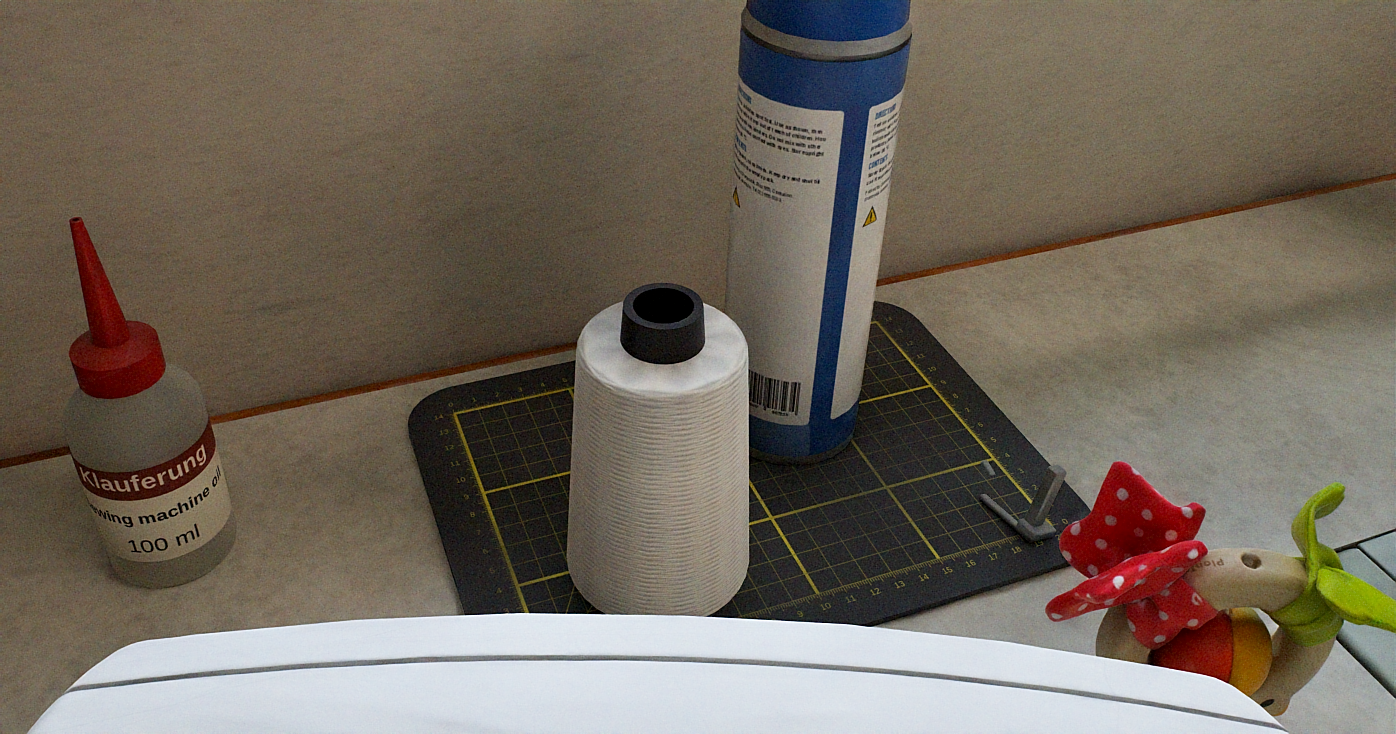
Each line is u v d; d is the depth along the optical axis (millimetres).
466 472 477
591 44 487
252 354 509
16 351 469
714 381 365
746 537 418
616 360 370
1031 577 446
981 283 602
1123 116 619
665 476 374
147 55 426
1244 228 652
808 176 409
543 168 510
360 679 56
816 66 386
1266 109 655
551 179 515
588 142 512
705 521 390
